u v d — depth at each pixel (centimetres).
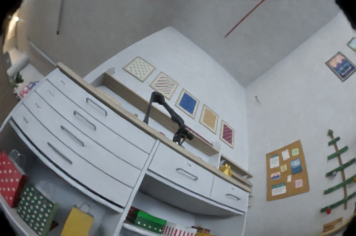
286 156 161.5
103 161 54.4
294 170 138.3
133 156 63.4
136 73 171.6
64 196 73.5
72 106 55.4
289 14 190.4
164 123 153.7
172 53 245.3
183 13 278.9
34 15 291.5
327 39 144.4
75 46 422.5
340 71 110.4
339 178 73.7
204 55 325.8
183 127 100.0
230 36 289.4
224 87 299.0
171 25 309.7
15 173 29.9
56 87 53.2
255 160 211.8
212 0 237.1
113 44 389.3
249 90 348.2
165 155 73.3
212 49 329.1
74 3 279.4
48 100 48.4
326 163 100.2
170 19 297.9
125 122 68.8
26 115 38.6
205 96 236.4
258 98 282.4
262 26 242.3
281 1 176.9
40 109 44.4
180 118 105.4
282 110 213.1
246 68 335.0
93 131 57.3
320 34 166.6
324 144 113.8
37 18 311.2
